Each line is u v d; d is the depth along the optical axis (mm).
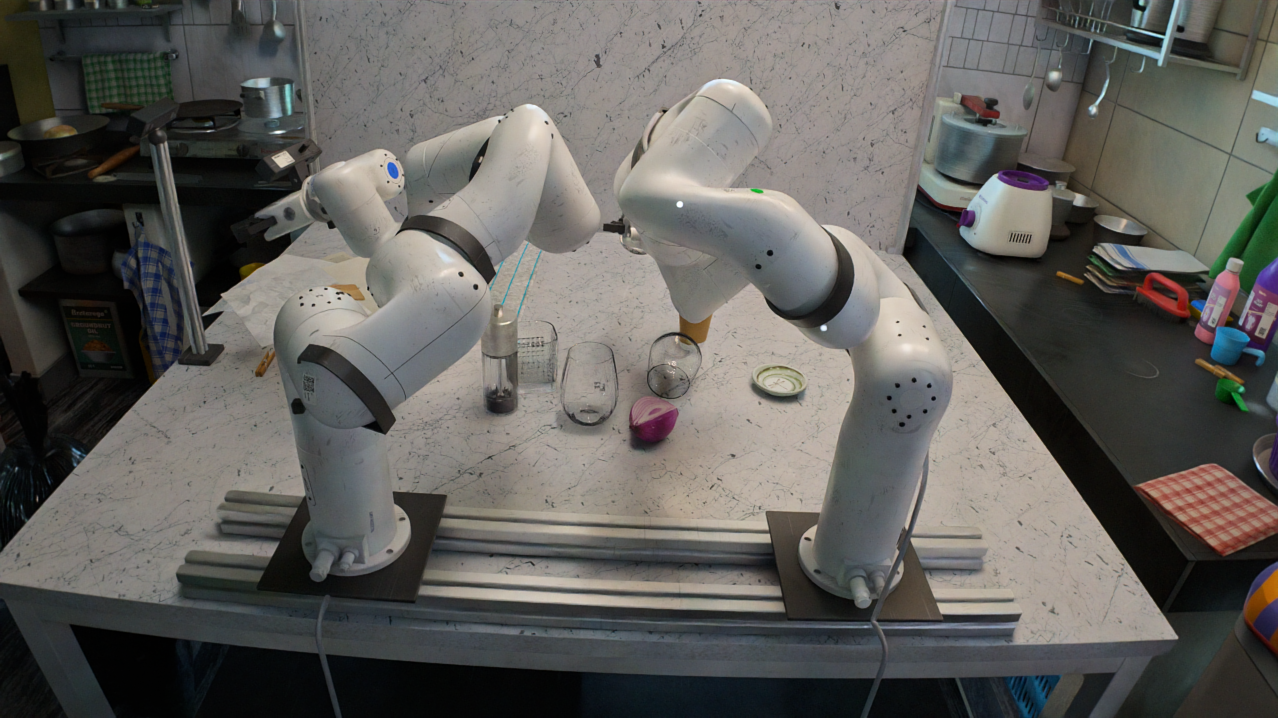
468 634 851
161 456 1065
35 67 2557
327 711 1386
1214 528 1088
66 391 2608
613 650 864
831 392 1347
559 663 890
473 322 725
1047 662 905
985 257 2047
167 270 2304
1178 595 1070
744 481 1117
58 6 2347
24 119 2648
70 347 2677
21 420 1365
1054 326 1697
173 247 1200
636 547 961
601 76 1760
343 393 676
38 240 2465
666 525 967
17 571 846
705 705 1467
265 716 1360
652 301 1617
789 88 1773
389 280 725
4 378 1342
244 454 1087
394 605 851
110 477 1015
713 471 1133
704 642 859
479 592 848
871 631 871
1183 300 1735
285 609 850
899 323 779
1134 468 1231
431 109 1792
